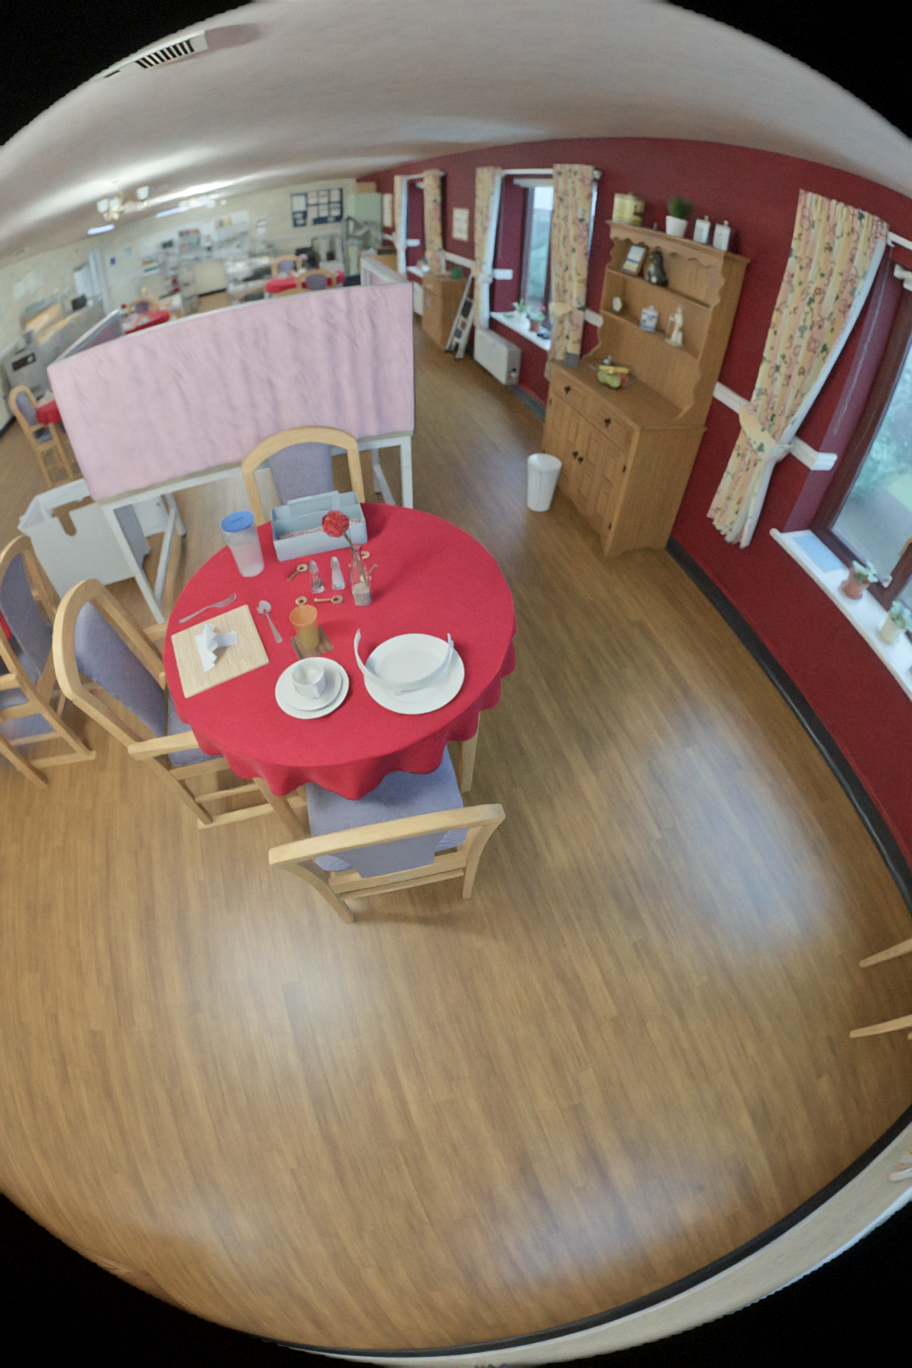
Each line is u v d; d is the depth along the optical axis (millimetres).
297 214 8377
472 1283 780
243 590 1508
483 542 2886
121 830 1740
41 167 681
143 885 1614
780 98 479
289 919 1600
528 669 2321
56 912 1483
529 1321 620
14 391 2774
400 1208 989
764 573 2241
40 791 1796
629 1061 1316
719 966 1503
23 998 1226
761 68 329
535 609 2561
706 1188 968
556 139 2325
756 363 1857
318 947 1548
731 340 1939
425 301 5084
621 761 2036
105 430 1491
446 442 3656
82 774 1874
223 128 1338
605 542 2821
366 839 822
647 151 1742
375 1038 1368
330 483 1901
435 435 3728
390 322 1585
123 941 1468
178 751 1462
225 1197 928
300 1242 853
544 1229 934
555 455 3100
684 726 2147
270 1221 895
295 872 1013
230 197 7468
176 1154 1000
